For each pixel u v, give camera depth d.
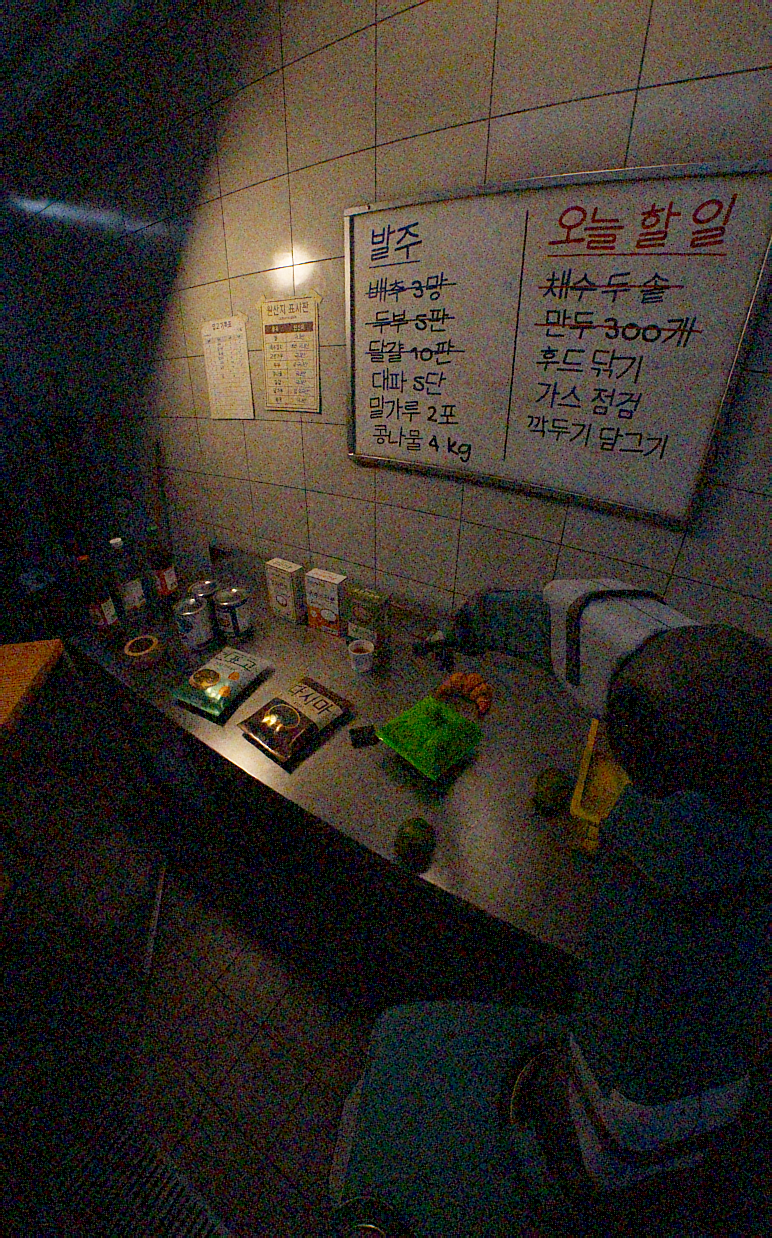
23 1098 0.857
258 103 0.779
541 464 0.872
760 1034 0.448
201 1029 1.031
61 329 1.570
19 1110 0.837
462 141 0.650
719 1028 0.180
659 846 0.178
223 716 0.967
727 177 0.500
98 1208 0.718
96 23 0.855
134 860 1.451
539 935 0.579
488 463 0.934
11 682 0.834
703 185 0.519
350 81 0.679
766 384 0.602
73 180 1.155
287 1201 0.754
